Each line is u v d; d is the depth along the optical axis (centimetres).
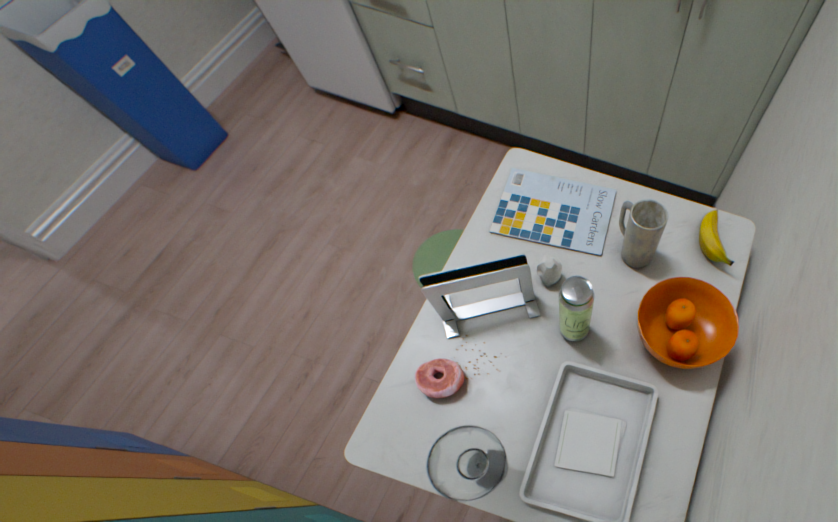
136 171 145.5
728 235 62.8
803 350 37.8
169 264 136.6
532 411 51.8
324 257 141.3
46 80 119.1
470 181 156.0
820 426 30.5
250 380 125.8
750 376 49.0
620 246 60.8
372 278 139.9
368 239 144.8
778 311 47.7
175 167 149.2
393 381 51.8
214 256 138.6
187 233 140.8
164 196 145.0
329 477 118.2
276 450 119.6
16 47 112.0
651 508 48.9
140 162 145.7
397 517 115.9
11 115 115.3
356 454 48.7
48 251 131.6
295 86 165.7
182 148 142.4
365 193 151.0
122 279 133.8
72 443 83.1
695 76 110.6
